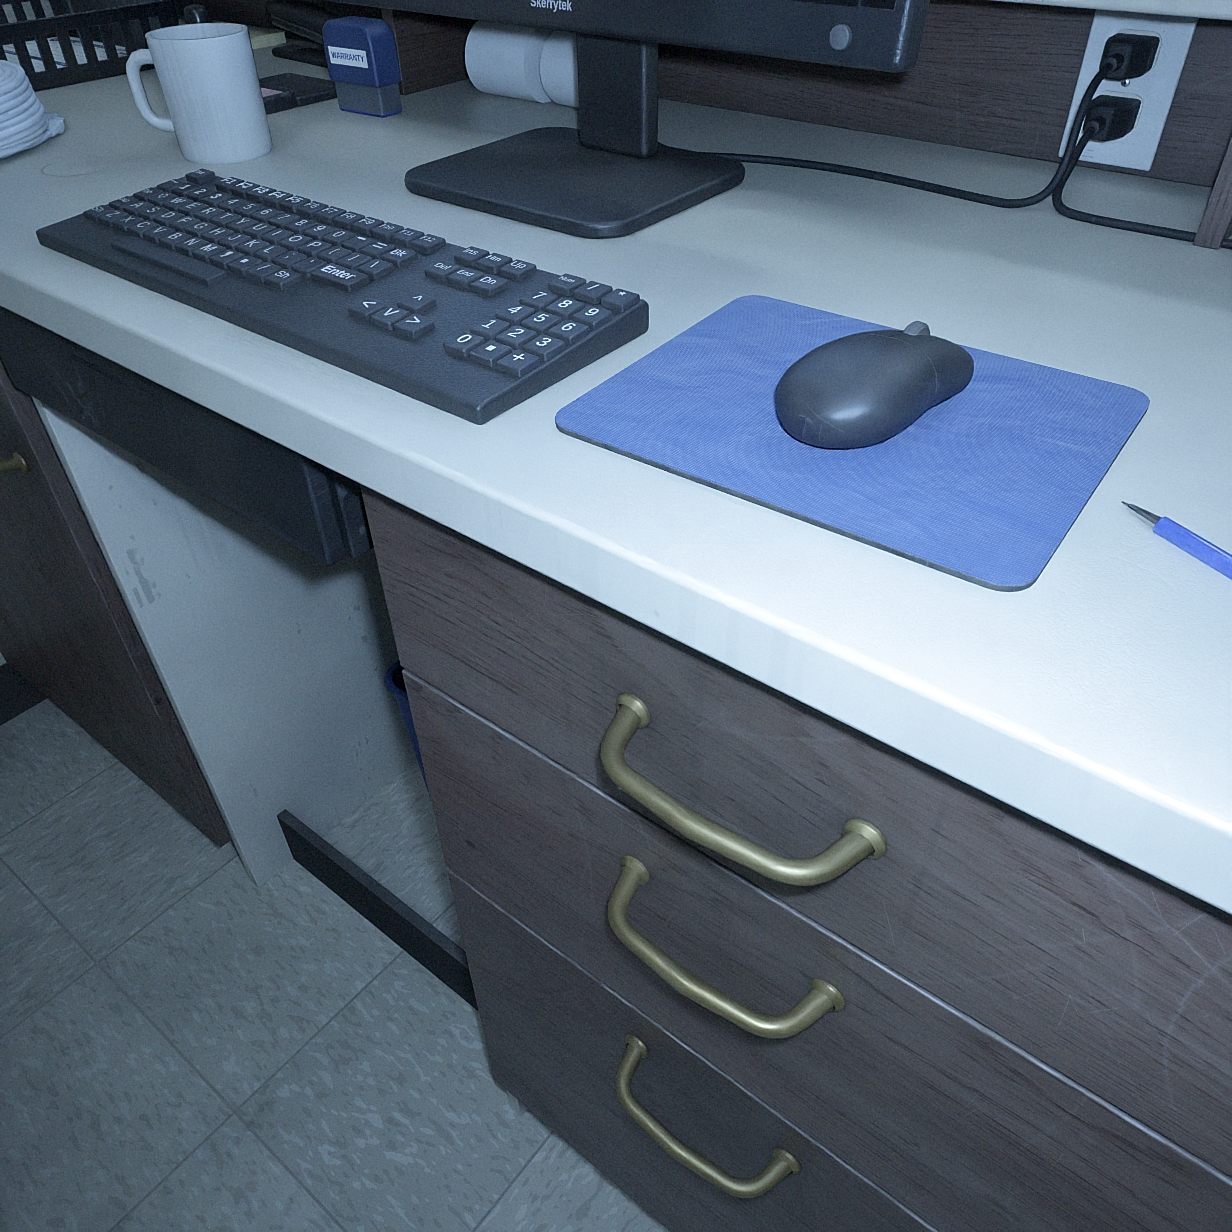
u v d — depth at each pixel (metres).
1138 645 0.335
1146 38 0.677
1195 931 0.334
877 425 0.409
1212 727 0.305
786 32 0.576
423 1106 1.112
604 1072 0.787
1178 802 0.283
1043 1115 0.444
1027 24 0.737
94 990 1.229
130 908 1.321
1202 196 0.704
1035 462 0.420
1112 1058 0.394
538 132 0.829
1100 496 0.406
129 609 1.024
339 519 0.599
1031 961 0.394
